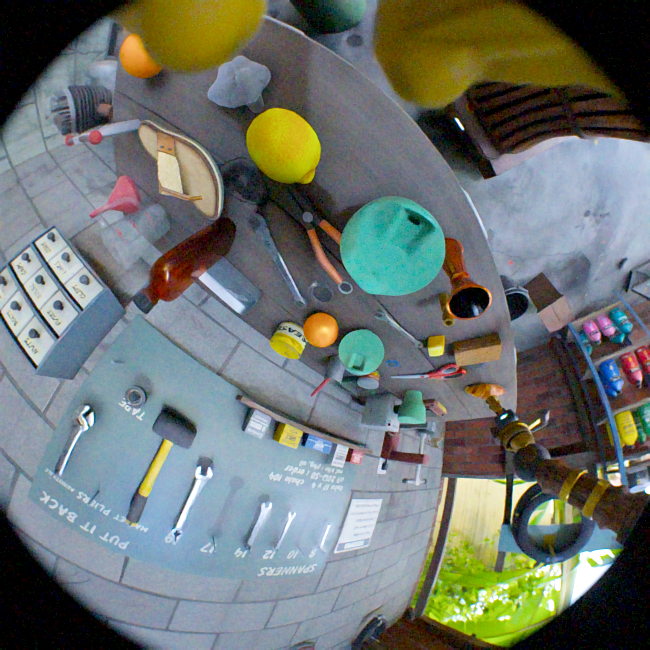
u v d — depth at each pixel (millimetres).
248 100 108
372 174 170
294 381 623
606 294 415
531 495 406
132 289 358
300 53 72
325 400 675
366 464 675
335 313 381
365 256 159
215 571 172
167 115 127
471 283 131
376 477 679
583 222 341
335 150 160
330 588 285
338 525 453
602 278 397
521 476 136
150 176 223
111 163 308
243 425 424
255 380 535
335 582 311
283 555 298
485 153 369
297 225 255
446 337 323
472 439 1104
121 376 275
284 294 388
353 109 118
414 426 566
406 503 731
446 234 191
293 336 436
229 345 519
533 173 383
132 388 264
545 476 96
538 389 863
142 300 173
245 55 71
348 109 119
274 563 268
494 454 875
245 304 467
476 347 280
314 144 132
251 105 122
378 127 127
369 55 290
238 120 143
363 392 663
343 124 134
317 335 347
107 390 239
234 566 209
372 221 131
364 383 504
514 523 362
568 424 518
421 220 117
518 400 970
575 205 327
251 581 203
